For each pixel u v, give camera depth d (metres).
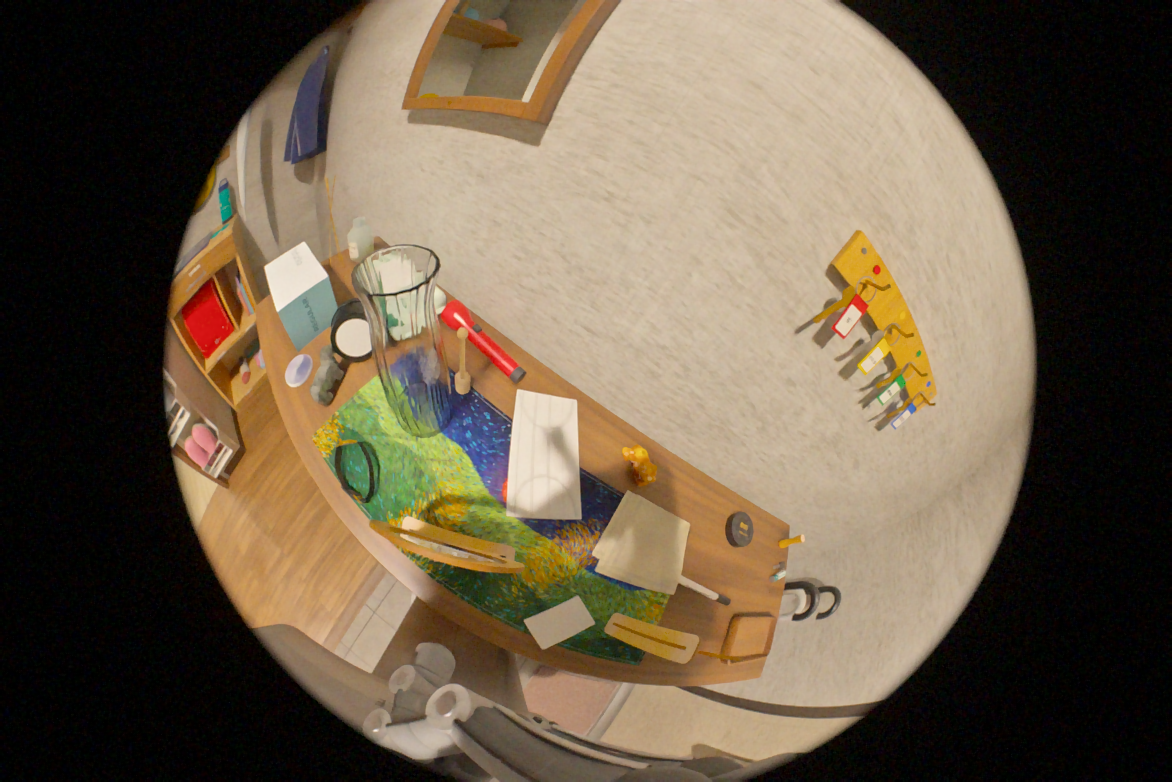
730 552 0.305
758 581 0.278
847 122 0.064
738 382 0.280
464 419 0.282
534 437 0.309
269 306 0.164
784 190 0.144
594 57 0.115
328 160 0.313
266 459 0.353
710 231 0.200
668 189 0.192
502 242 0.300
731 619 0.221
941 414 0.119
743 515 0.342
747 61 0.072
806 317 0.199
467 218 0.296
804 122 0.091
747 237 0.187
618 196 0.214
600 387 0.385
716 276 0.223
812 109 0.077
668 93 0.128
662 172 0.183
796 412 0.262
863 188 0.096
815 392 0.235
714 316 0.249
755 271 0.202
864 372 0.170
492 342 0.339
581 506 0.278
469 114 0.187
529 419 0.320
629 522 0.283
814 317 0.179
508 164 0.226
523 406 0.326
